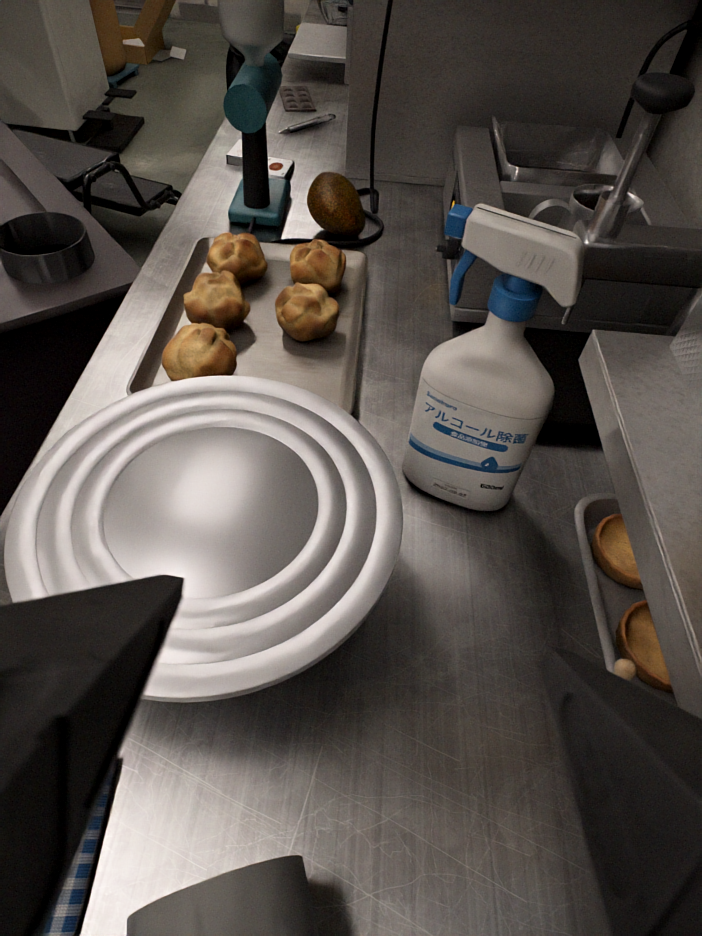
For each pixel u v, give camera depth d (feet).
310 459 1.504
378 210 3.039
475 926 1.160
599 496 1.752
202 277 2.219
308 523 1.375
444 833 1.255
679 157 2.869
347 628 1.211
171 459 1.478
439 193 3.200
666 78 1.457
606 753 0.287
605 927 1.172
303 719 1.387
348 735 1.370
